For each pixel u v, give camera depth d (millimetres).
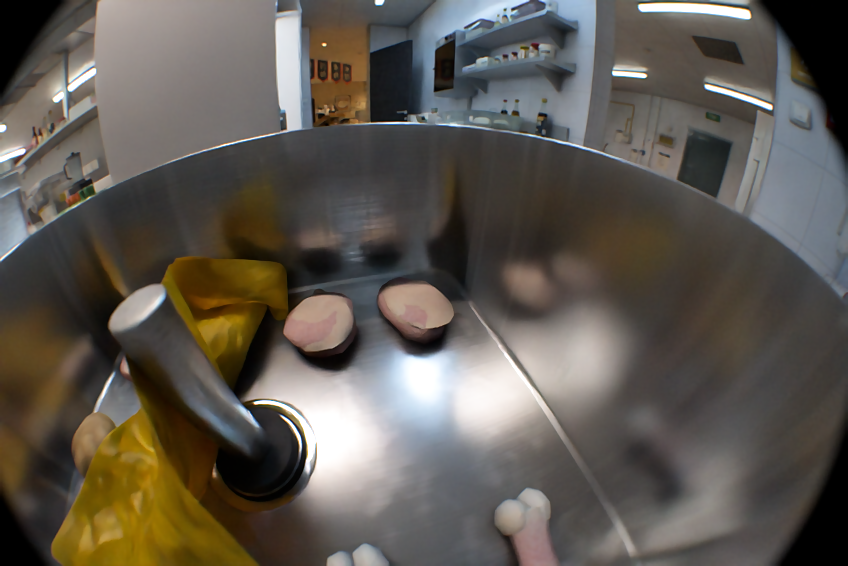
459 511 138
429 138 271
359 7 2149
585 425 157
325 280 342
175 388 86
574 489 140
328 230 303
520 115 1580
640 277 110
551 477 151
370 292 335
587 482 142
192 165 201
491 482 154
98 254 179
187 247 249
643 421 108
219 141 732
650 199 94
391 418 199
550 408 197
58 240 110
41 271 86
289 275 321
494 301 272
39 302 83
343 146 251
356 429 189
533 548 97
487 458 170
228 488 132
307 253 312
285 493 139
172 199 210
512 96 1582
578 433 164
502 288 253
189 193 216
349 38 3370
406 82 2912
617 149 4678
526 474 156
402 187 299
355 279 354
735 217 51
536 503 118
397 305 269
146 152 614
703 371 73
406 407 207
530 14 848
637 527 92
